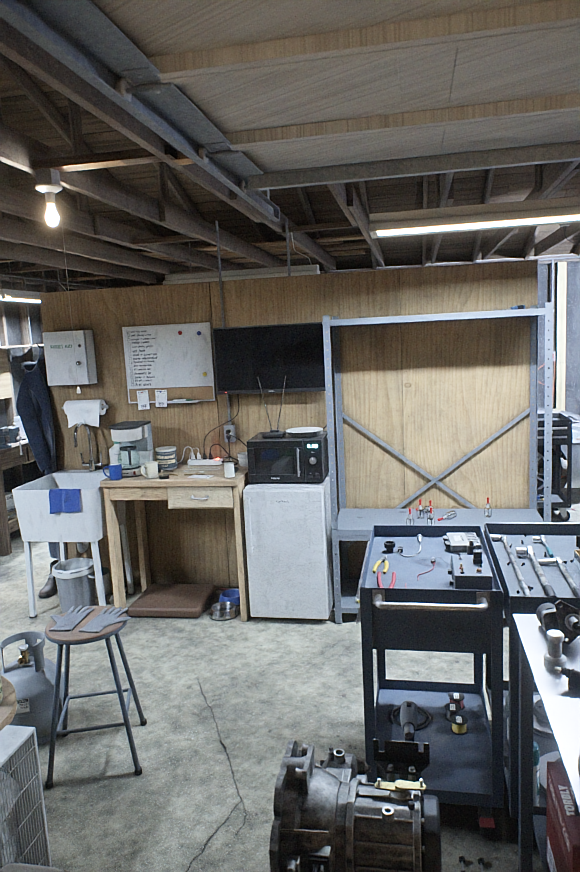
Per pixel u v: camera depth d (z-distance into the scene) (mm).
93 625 2656
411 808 1552
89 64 1247
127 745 2843
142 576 4560
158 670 3475
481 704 2773
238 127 1790
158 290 4316
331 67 1403
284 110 1658
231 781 2579
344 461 4260
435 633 2130
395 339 4078
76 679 3425
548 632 1667
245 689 3244
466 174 6368
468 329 3988
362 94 1573
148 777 2628
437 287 3983
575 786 1240
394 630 2155
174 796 2511
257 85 1482
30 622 4163
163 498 3991
